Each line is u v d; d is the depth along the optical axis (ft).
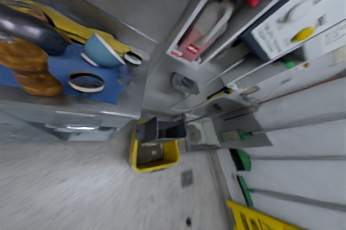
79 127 0.878
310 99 2.835
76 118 0.918
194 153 4.405
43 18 0.692
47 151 2.232
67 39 0.849
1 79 0.558
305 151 2.627
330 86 2.631
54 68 0.740
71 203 2.023
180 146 3.795
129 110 0.879
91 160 2.530
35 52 0.408
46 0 1.021
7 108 0.671
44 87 0.555
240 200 3.374
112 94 0.873
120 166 2.773
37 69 0.453
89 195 2.202
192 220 2.968
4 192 1.727
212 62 1.904
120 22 1.227
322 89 2.720
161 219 2.614
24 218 1.695
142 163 2.690
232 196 3.586
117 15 1.200
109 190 2.406
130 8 1.149
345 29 1.130
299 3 0.863
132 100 0.955
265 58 1.408
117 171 2.680
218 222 3.328
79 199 2.102
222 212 3.590
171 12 1.204
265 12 0.949
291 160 2.645
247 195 3.108
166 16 1.237
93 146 2.703
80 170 2.336
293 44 1.234
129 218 2.326
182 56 1.401
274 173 2.946
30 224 1.694
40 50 0.426
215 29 1.011
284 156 2.893
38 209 1.804
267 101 3.631
